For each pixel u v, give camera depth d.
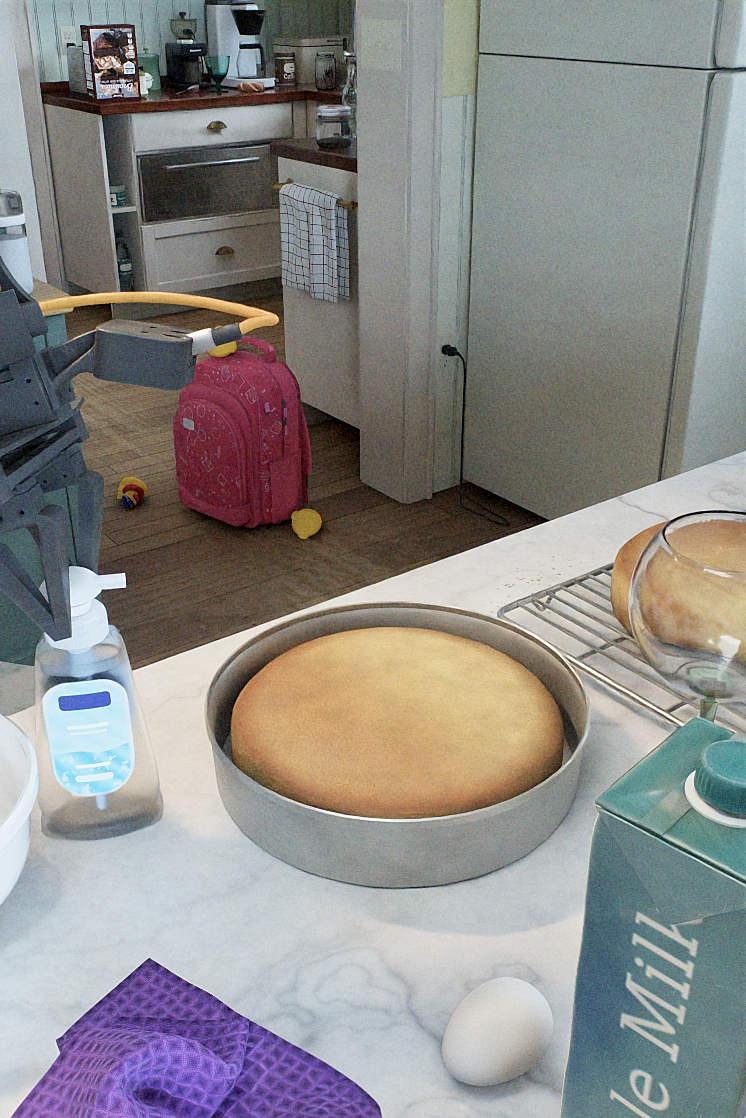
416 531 3.154
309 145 3.444
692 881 0.355
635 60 2.477
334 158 3.282
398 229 2.977
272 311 5.211
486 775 0.667
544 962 0.600
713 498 1.127
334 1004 0.576
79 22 4.966
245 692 0.749
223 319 5.094
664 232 2.543
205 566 2.973
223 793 0.703
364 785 0.659
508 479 3.219
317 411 3.890
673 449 2.698
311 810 0.629
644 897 0.374
